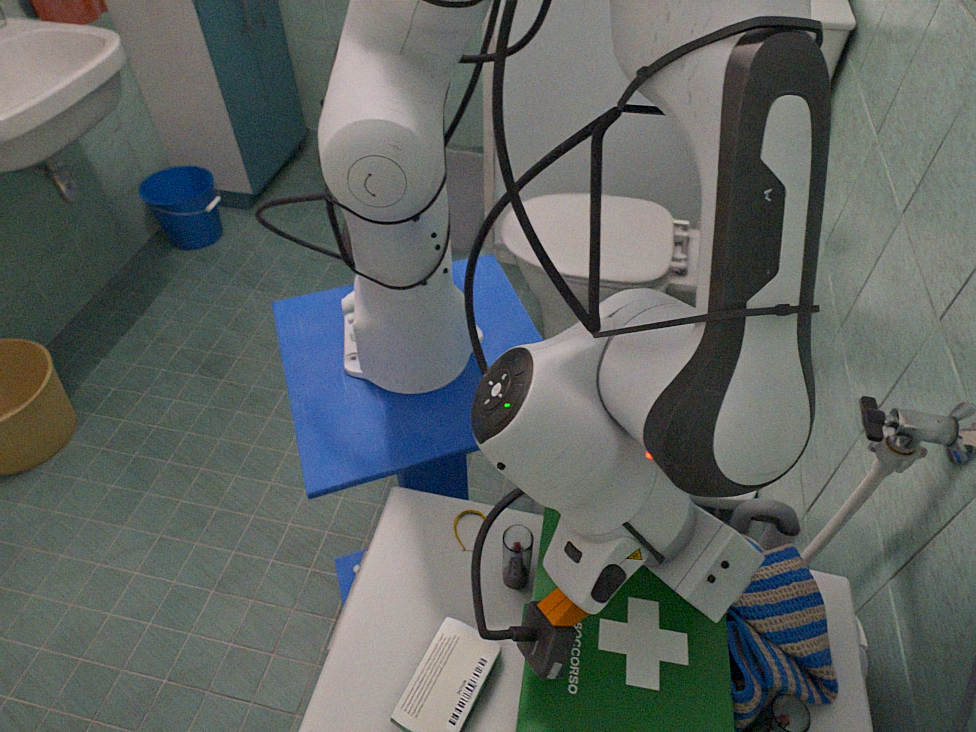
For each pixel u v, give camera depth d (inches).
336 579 62.16
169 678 56.33
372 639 25.41
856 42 44.75
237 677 56.30
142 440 73.58
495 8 24.62
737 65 12.76
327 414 31.43
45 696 55.52
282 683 55.92
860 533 31.74
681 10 13.46
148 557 63.95
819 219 13.74
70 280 86.12
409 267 27.25
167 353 82.83
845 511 29.20
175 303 89.30
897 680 26.41
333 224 25.23
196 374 80.33
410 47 23.25
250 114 96.64
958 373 25.61
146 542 65.04
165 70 89.59
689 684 21.23
